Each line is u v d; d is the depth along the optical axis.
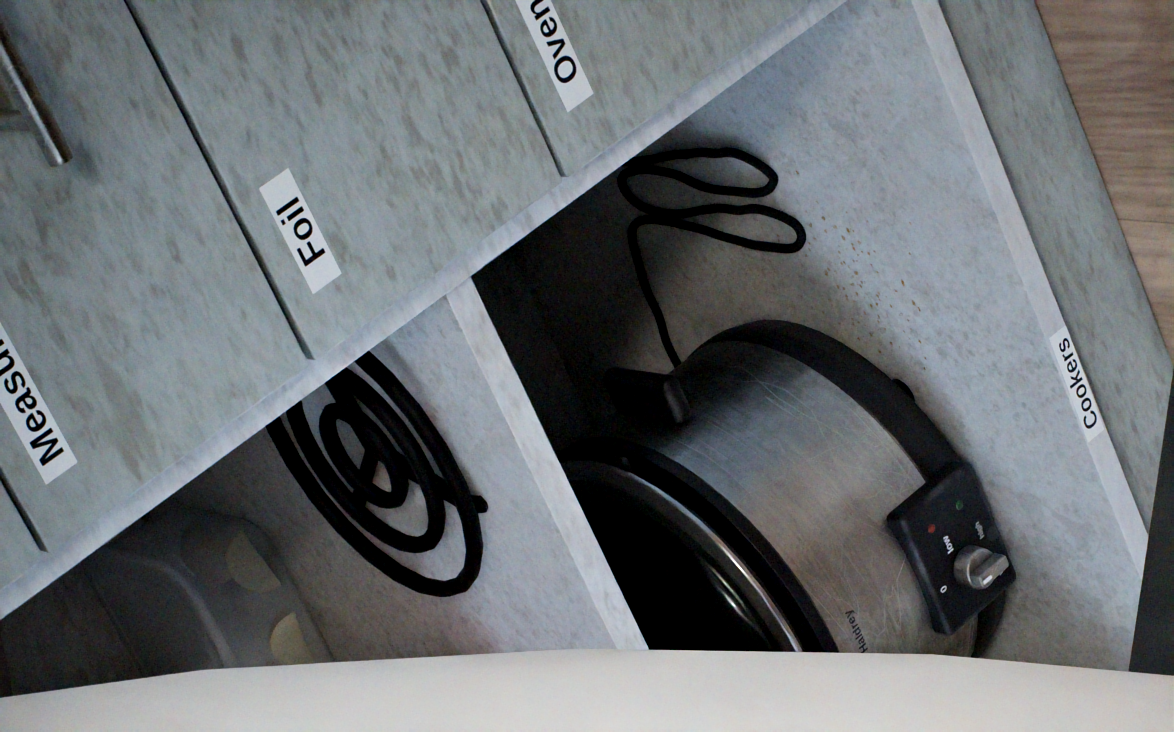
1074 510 2.108
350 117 1.684
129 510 1.658
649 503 2.086
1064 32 2.039
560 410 2.476
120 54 1.602
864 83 2.004
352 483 1.944
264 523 2.125
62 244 1.596
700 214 2.209
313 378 1.713
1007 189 1.990
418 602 2.026
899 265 2.089
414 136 1.709
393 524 1.986
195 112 1.630
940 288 2.072
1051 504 2.123
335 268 1.689
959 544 2.126
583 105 1.770
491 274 2.423
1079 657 2.204
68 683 2.256
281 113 1.660
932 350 2.118
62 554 1.639
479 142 1.733
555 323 2.446
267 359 1.672
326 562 2.090
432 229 1.722
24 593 1.629
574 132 1.769
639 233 2.288
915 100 1.978
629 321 2.367
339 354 1.721
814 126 2.067
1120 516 2.082
